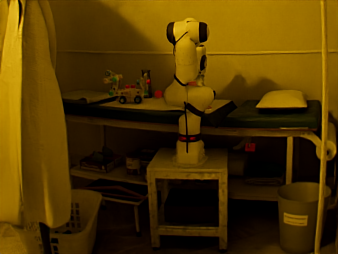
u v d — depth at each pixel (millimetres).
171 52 2984
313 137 2055
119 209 2311
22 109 1150
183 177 1818
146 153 2710
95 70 3186
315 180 2586
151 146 2992
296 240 1690
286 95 2267
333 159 2577
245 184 2297
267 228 2027
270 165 2351
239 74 2832
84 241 1501
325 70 242
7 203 1079
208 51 2914
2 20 1210
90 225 1550
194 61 1959
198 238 1937
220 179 1804
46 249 1222
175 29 2008
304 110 2245
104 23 3190
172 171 1822
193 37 1999
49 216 1105
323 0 245
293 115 2112
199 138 1985
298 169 2567
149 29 3066
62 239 1437
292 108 2184
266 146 2730
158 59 3025
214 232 1783
